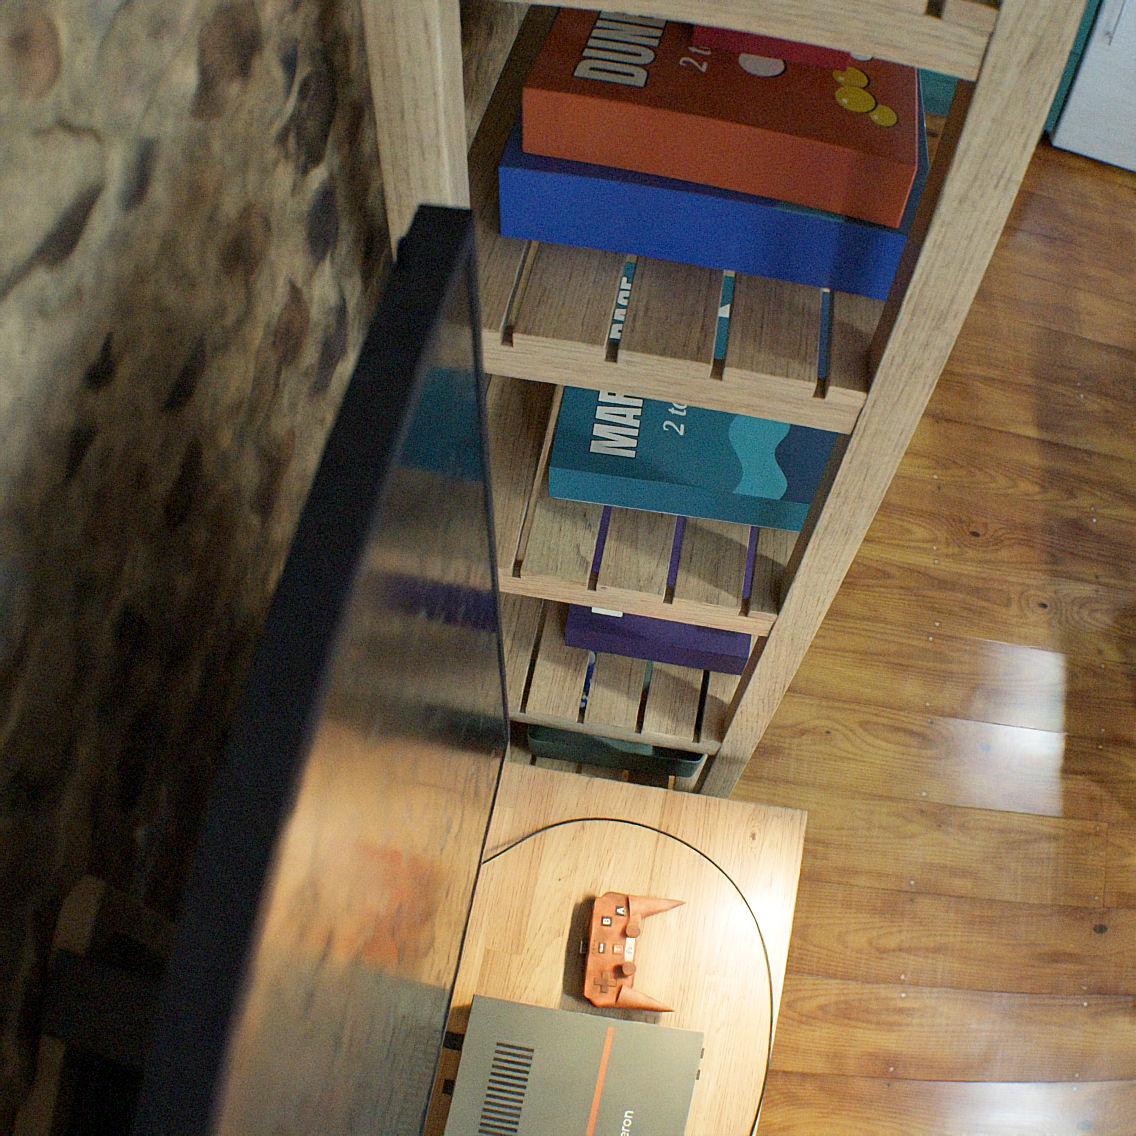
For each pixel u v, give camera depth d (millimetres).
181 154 461
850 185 682
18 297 356
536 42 908
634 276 768
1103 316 2445
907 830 1844
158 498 517
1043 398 2309
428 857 595
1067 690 1972
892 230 704
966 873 1803
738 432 1046
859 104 682
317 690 322
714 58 700
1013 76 473
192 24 427
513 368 775
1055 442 2253
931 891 1789
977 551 2116
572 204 743
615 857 1267
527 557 1045
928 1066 1635
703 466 1027
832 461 836
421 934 613
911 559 2104
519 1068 1079
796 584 962
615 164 720
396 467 378
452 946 777
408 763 492
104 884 460
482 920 1227
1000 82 479
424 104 572
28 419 379
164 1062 266
